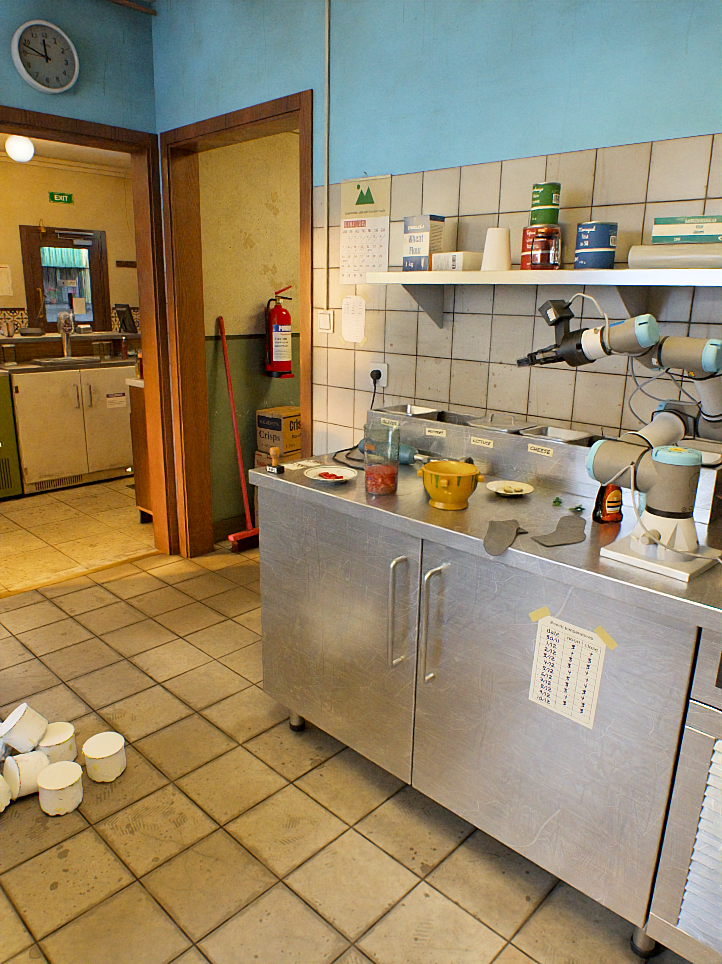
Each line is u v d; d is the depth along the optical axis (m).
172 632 2.866
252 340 3.841
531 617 1.417
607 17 1.713
